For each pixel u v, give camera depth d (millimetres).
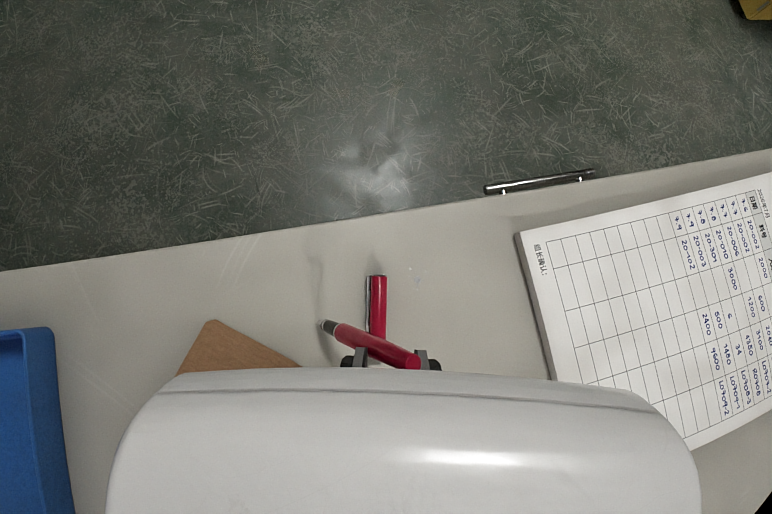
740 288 351
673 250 356
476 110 1373
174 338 331
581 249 352
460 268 355
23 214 1221
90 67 1342
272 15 1416
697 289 349
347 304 344
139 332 330
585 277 347
